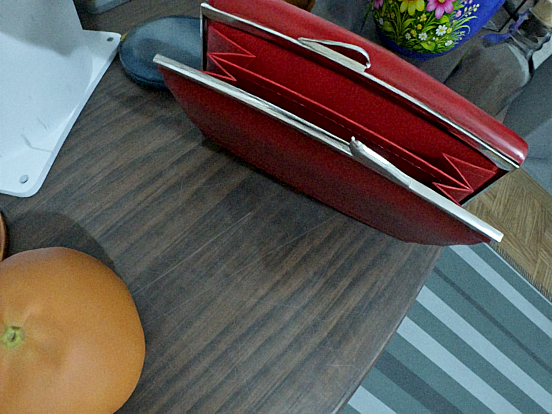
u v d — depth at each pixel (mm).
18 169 137
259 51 102
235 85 110
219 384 119
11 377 66
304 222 156
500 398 832
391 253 156
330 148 90
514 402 832
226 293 135
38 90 127
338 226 158
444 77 236
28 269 79
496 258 1056
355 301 143
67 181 145
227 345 126
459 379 843
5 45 101
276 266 144
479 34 293
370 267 151
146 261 135
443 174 95
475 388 836
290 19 92
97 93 171
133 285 130
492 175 94
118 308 92
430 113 90
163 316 127
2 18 95
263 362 125
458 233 93
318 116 103
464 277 998
